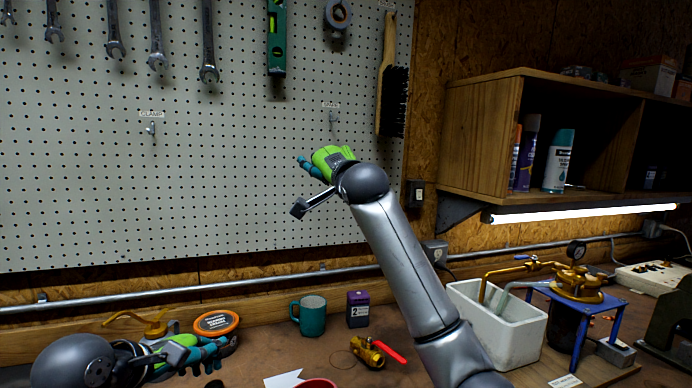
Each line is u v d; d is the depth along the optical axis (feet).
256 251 2.864
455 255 3.865
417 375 2.509
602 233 5.088
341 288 3.328
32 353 2.388
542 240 4.531
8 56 1.944
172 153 2.432
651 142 4.570
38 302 2.369
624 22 4.175
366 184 1.435
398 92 2.745
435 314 1.302
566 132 3.074
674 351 2.842
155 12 2.106
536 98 3.636
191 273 2.781
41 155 2.128
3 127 2.016
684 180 4.246
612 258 5.102
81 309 2.513
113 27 2.040
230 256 2.881
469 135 3.058
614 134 3.465
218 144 2.543
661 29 4.522
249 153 2.650
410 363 2.646
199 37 2.325
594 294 2.566
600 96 3.263
